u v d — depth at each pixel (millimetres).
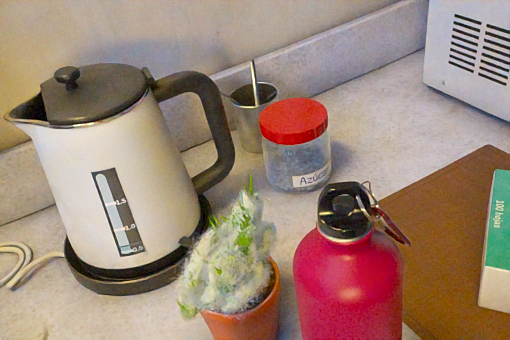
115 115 510
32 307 615
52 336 579
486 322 525
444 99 844
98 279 606
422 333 523
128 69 564
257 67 816
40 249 689
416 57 964
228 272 422
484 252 532
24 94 682
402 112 831
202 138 828
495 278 507
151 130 547
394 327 366
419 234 624
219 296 439
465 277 569
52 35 665
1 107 676
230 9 767
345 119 837
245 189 448
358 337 355
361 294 334
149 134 545
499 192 576
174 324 569
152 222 577
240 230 444
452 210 648
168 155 576
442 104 834
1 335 591
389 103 857
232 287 432
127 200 553
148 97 545
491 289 517
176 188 592
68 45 679
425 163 726
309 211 679
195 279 451
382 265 341
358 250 336
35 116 564
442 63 812
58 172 543
